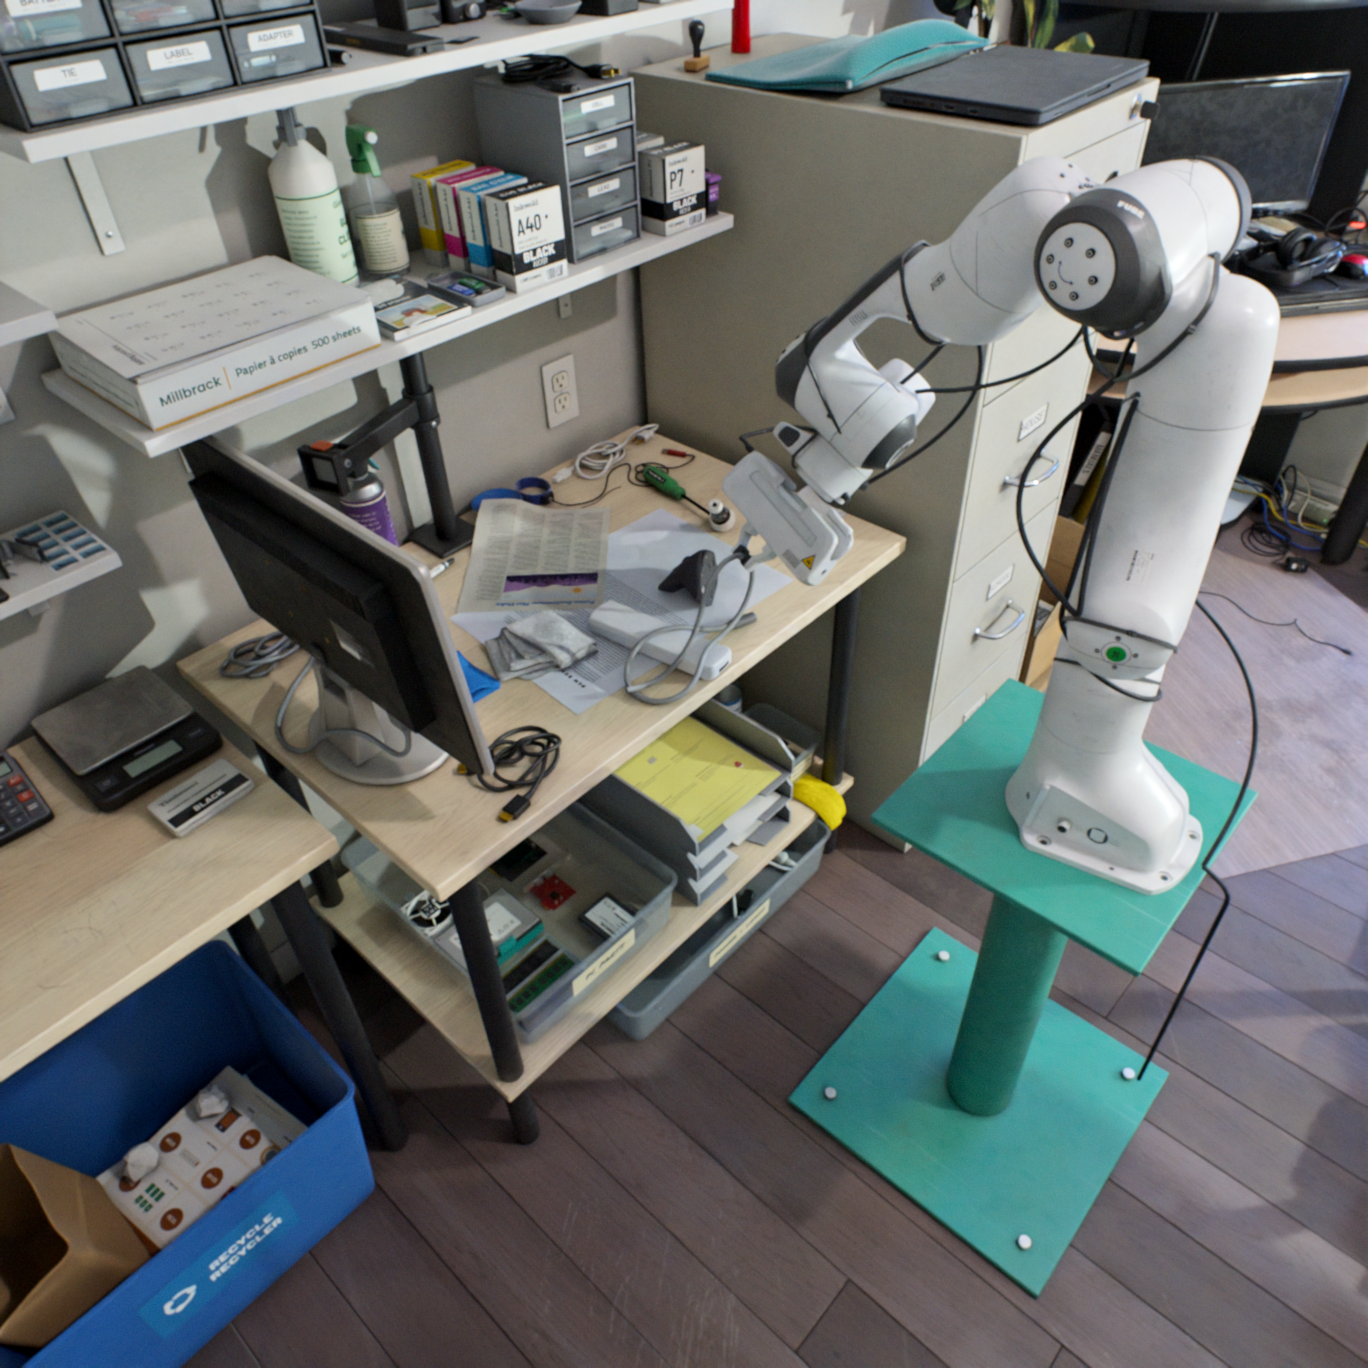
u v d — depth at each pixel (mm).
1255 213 2478
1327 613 2661
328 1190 1522
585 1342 1468
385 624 1037
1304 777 2237
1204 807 1267
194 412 1100
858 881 2064
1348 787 2211
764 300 1645
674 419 1930
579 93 1306
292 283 1228
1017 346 1486
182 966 1612
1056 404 1686
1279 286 2230
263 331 1120
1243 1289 1495
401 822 1226
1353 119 2464
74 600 1343
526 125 1349
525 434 1796
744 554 1403
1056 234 850
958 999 1846
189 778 1270
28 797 1253
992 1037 1541
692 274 1721
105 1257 1355
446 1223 1595
